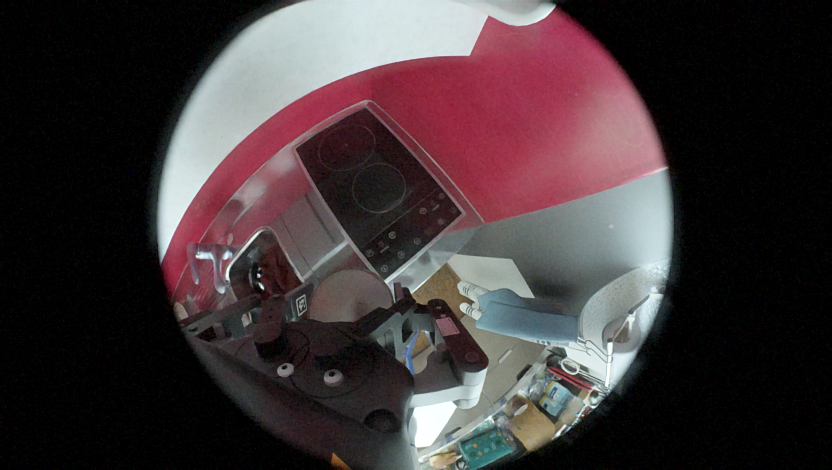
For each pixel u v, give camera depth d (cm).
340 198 35.5
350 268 12.3
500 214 33.8
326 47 5.7
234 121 5.0
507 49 9.8
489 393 41.1
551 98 10.6
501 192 29.3
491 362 57.8
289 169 34.3
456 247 38.9
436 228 38.4
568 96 8.8
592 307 20.1
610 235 12.4
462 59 15.0
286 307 7.1
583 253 18.6
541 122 13.9
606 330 12.6
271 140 29.3
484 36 10.1
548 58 7.3
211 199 21.7
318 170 35.5
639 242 7.8
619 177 8.1
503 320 34.9
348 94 36.2
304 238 32.5
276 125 27.1
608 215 11.9
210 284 22.2
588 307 21.3
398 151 40.4
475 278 87.5
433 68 19.7
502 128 19.6
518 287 49.3
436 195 40.0
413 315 7.9
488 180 30.4
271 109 6.9
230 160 21.6
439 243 38.3
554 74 8.2
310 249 32.3
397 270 34.9
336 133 38.3
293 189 33.8
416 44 9.3
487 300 48.3
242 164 26.0
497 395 37.7
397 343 6.2
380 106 42.5
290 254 31.4
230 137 5.5
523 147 18.9
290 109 26.8
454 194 41.4
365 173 37.7
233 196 28.9
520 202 26.4
